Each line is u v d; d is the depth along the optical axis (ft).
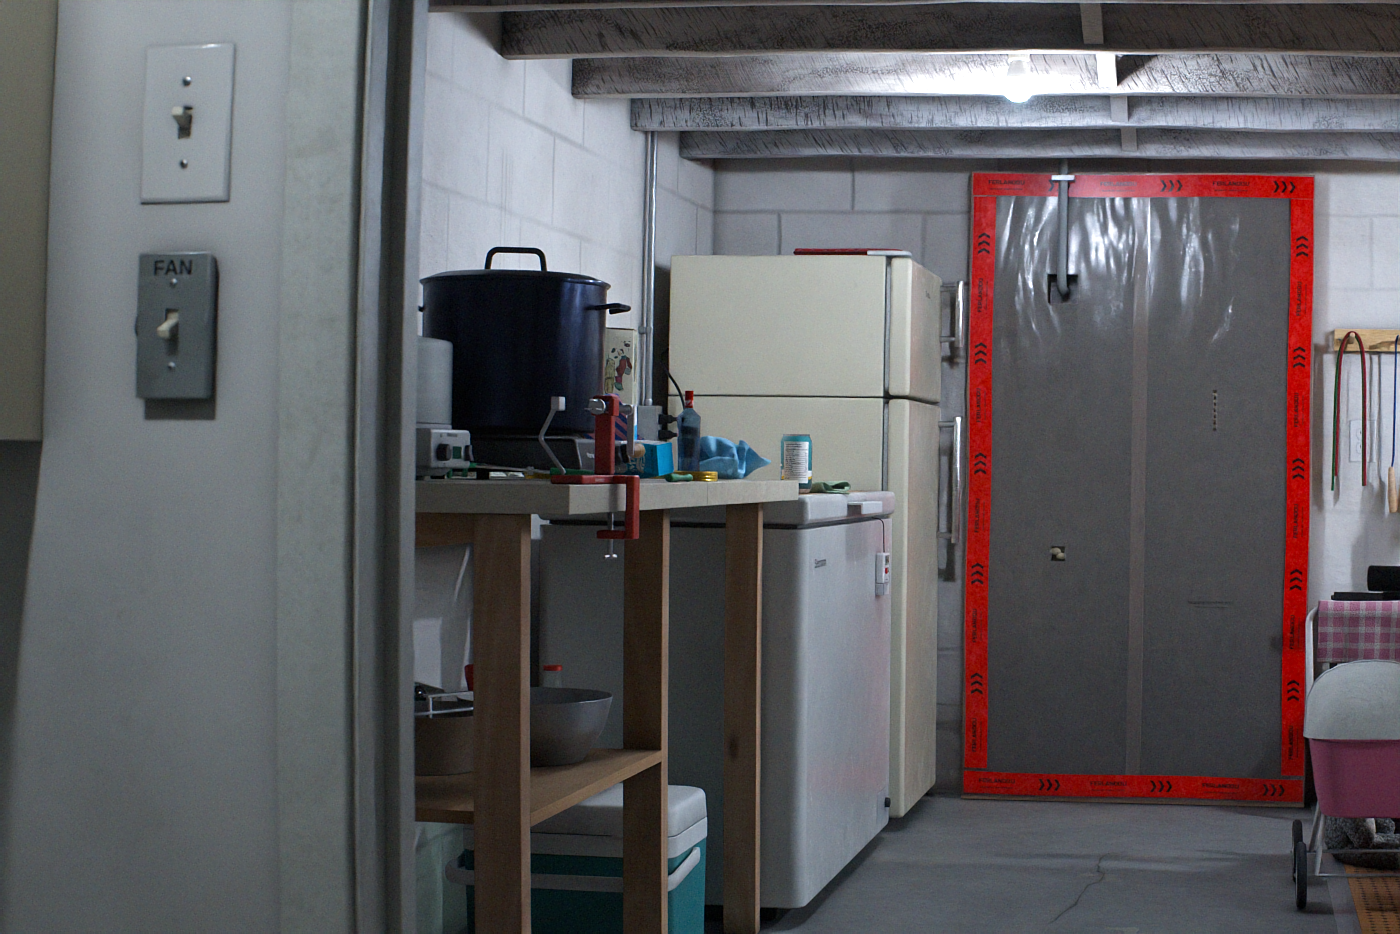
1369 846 15.510
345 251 4.651
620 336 12.821
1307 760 18.789
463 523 12.513
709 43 13.254
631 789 10.869
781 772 13.252
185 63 4.695
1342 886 14.856
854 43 13.173
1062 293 18.583
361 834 4.717
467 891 11.330
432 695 9.272
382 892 4.838
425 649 12.335
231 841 4.736
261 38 4.693
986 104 16.111
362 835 4.723
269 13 4.691
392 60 4.796
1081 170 18.829
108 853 4.760
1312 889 14.851
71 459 4.747
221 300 4.712
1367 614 15.587
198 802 4.740
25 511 4.759
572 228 14.975
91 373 4.739
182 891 4.748
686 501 10.446
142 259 4.679
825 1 11.737
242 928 4.739
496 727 8.654
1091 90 14.574
